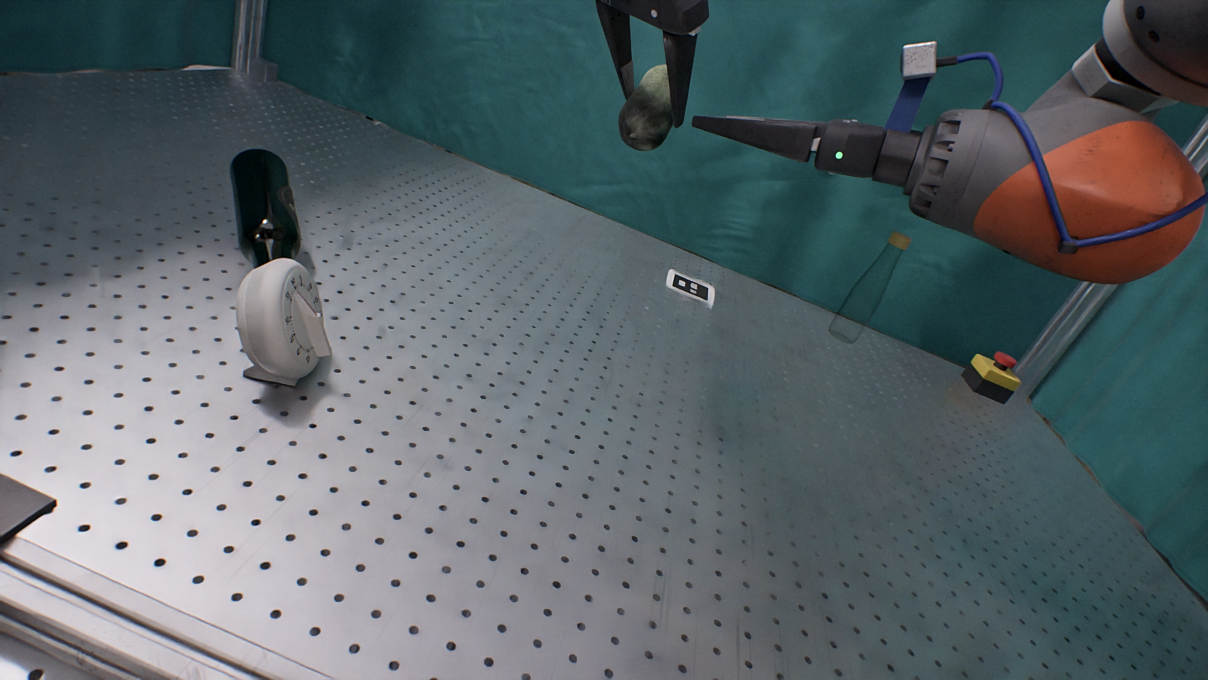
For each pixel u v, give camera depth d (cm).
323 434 48.2
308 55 124.2
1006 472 88.4
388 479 46.6
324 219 80.3
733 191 120.7
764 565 53.3
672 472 60.1
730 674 42.4
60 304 49.8
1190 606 73.5
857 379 98.7
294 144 99.6
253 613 34.6
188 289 57.6
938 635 53.3
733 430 71.1
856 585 55.2
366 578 39.0
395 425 52.0
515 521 47.6
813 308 123.2
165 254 61.1
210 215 70.8
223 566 36.3
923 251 118.4
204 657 29.5
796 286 126.4
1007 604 60.7
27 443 38.3
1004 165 47.8
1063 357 118.6
